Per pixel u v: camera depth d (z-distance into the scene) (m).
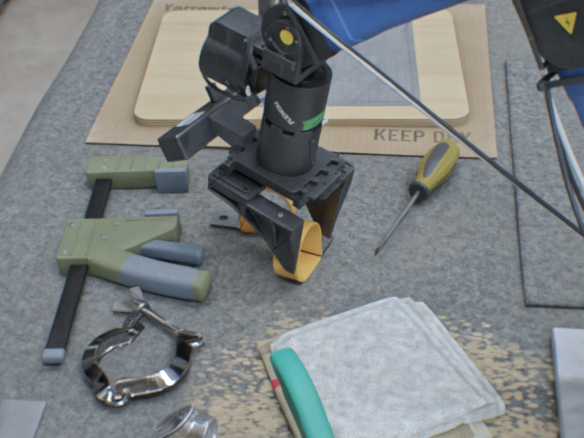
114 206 1.170
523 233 1.105
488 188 1.180
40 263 1.093
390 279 1.059
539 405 0.918
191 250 1.064
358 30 0.830
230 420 0.913
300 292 1.046
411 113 1.281
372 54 1.402
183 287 1.021
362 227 1.128
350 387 0.907
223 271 1.075
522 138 1.251
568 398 0.905
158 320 1.001
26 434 0.903
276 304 1.033
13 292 1.057
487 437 0.884
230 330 1.005
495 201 1.160
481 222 1.130
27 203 1.180
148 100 1.322
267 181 0.971
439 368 0.924
